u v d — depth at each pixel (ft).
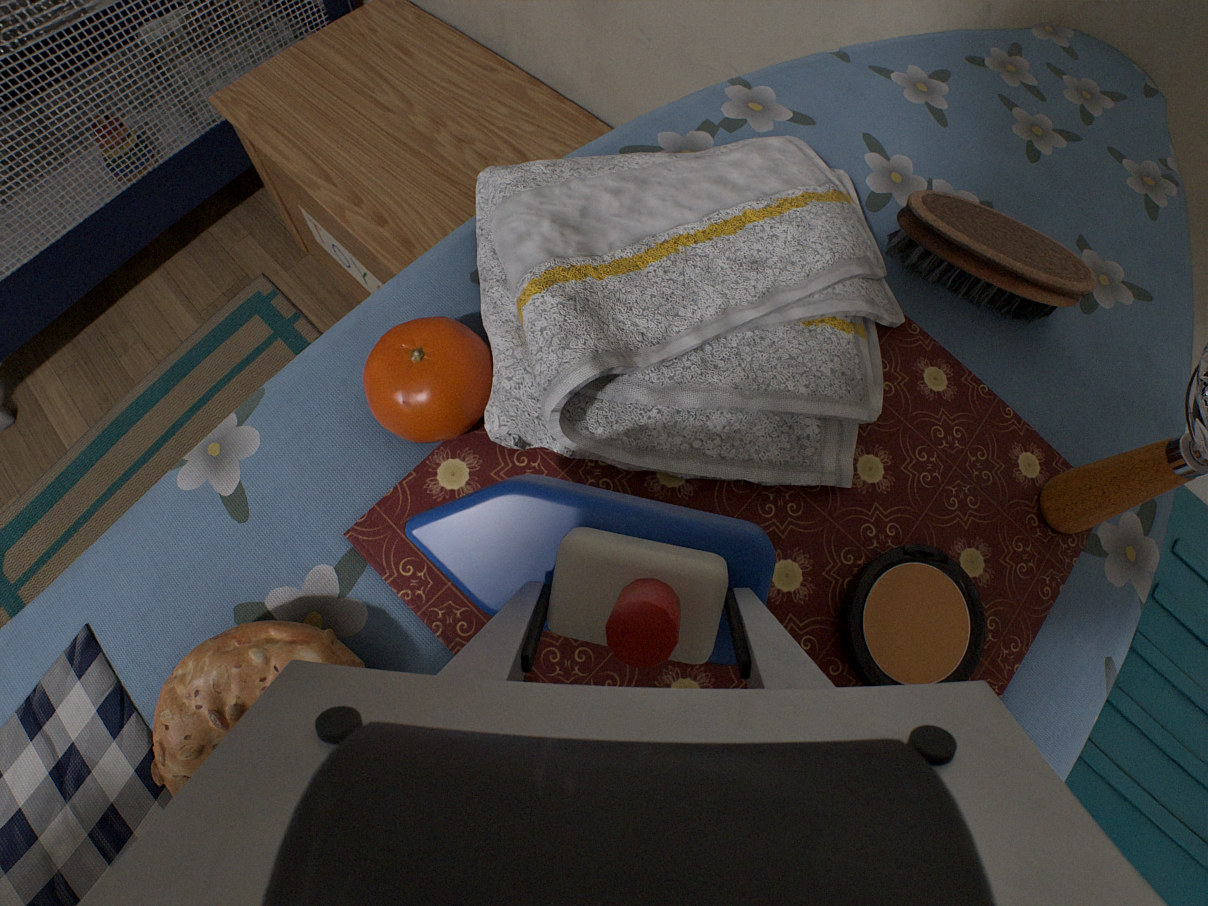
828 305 0.843
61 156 3.881
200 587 0.770
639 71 2.730
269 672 0.662
